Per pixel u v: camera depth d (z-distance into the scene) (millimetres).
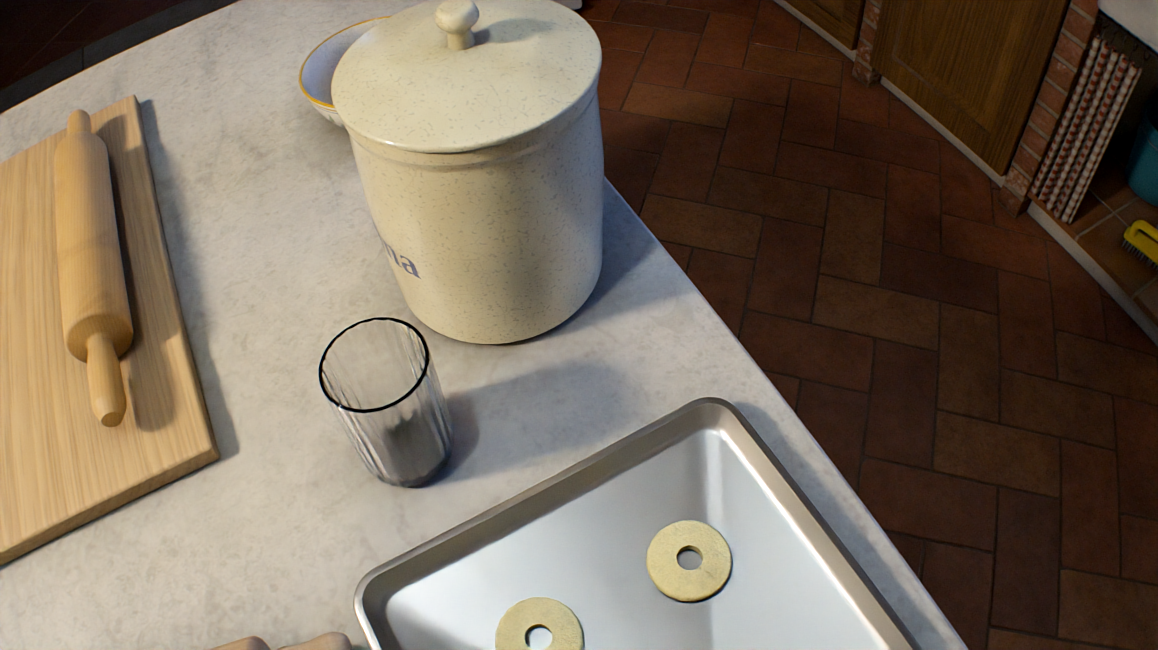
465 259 495
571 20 483
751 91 2159
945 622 438
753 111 2106
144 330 588
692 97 2153
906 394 1565
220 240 665
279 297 621
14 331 600
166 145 756
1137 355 1570
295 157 722
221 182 711
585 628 455
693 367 558
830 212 1870
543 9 490
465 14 435
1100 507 1372
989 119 1757
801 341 1659
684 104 2136
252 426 552
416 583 477
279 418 555
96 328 538
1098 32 1387
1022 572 1319
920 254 1779
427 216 471
